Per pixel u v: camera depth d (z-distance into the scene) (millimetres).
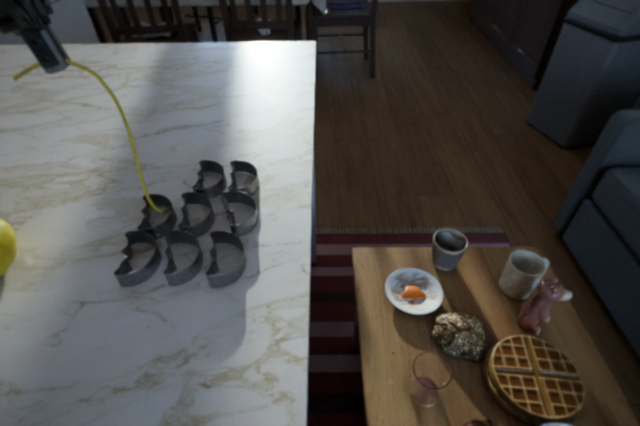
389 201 1928
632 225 1282
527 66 2832
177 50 1022
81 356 394
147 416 350
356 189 2001
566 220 1637
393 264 1039
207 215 547
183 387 369
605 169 1444
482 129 2422
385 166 2146
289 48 1022
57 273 473
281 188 590
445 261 979
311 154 656
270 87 850
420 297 948
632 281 1284
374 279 1003
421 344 868
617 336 1375
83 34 1900
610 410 760
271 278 464
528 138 2340
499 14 3270
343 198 1950
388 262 1044
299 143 682
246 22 2223
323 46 3520
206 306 436
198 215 547
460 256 966
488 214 1850
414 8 4360
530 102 2677
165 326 418
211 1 2411
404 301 944
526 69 2846
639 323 1257
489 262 1040
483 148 2265
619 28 1809
